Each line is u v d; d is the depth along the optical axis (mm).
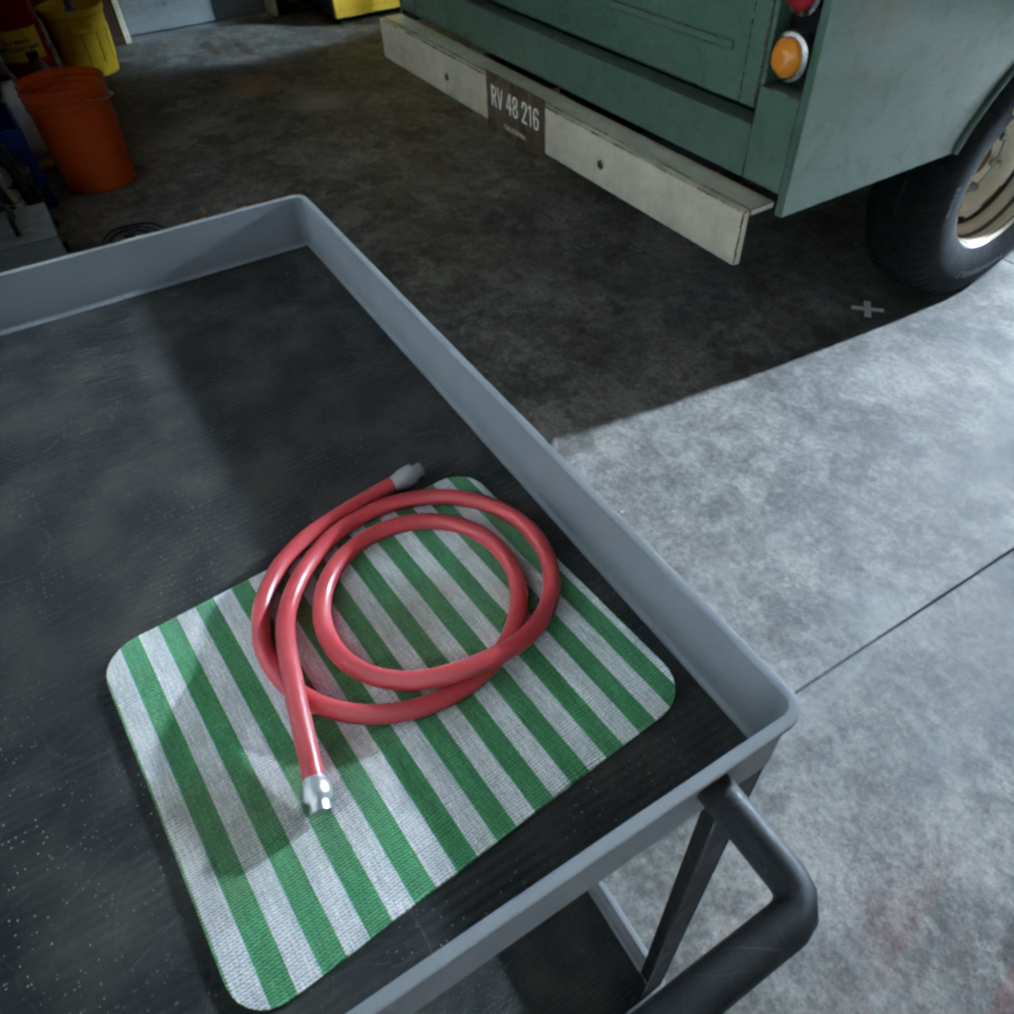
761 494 1726
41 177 2828
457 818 431
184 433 679
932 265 2065
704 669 484
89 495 628
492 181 2932
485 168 3018
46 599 554
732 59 1499
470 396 653
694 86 1715
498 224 2685
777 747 1309
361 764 455
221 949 390
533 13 1984
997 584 1530
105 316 819
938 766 1277
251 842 426
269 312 814
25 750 473
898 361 2050
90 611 545
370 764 455
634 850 406
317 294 836
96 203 2915
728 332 2174
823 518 1669
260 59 4081
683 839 1209
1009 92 1772
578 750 456
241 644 518
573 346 2155
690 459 1815
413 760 456
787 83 1457
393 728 471
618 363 2091
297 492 622
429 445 656
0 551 589
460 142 3208
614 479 1777
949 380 1985
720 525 1666
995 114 1791
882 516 1667
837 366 2045
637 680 488
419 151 3158
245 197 2910
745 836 382
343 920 397
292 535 589
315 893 407
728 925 1123
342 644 502
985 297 2246
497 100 2132
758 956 344
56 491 633
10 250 2028
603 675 491
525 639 488
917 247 2002
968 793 1245
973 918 1120
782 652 1439
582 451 1849
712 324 2205
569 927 984
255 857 421
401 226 2701
